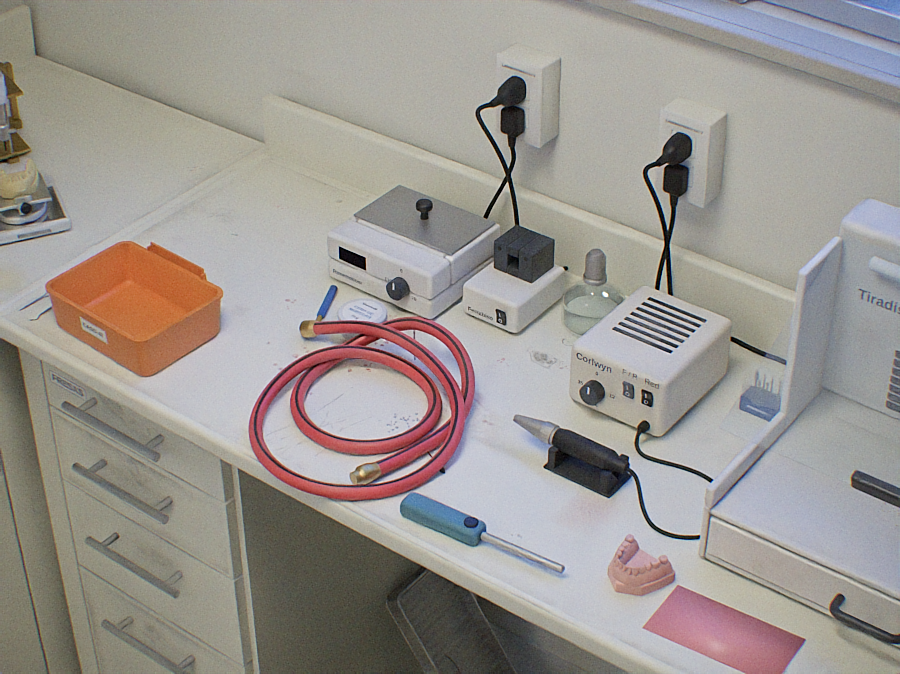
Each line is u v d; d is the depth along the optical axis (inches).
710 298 82.99
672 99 80.53
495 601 69.67
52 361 83.18
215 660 89.93
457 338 79.73
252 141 99.93
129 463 85.77
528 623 106.39
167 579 87.19
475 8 85.58
